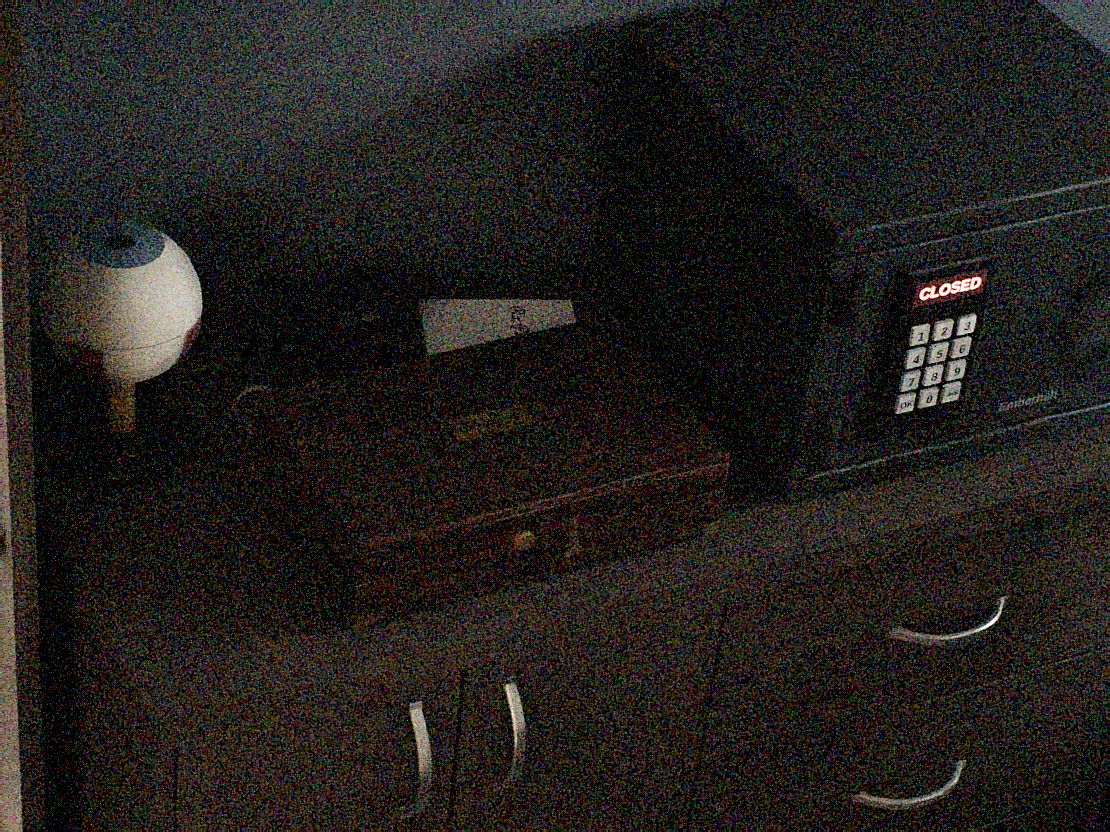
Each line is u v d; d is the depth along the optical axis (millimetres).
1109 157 2199
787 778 2353
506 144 2363
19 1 1709
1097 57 2342
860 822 2446
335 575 2043
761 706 2274
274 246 2307
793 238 2116
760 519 2198
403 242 2372
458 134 2331
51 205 2174
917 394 2203
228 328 2335
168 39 2135
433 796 2140
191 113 2187
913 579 2272
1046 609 2389
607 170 2386
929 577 2280
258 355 2261
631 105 2319
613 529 2111
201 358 2302
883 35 2334
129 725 2000
